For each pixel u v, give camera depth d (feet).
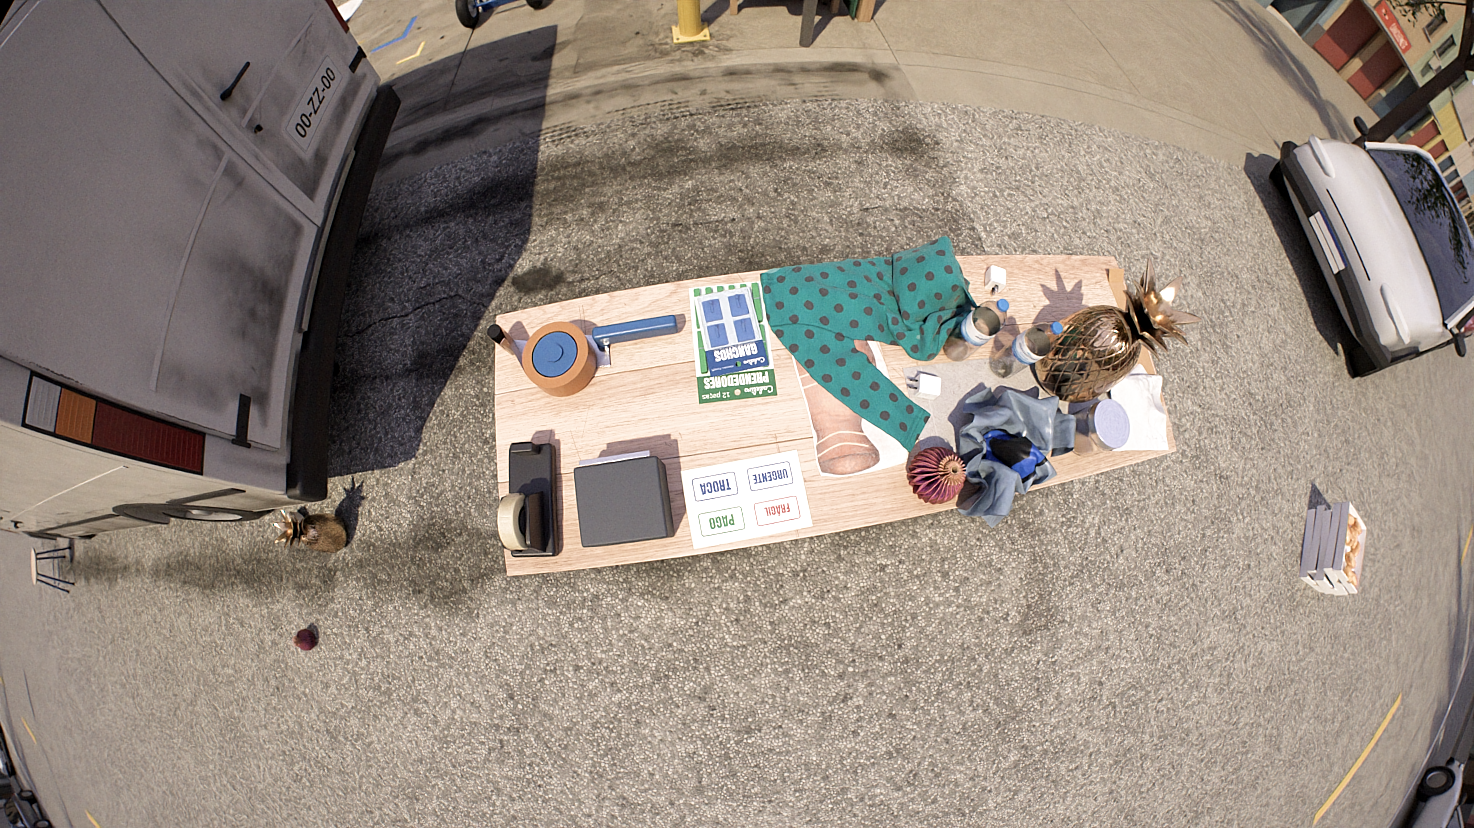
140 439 1.401
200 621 3.830
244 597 4.054
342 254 3.796
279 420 2.844
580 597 4.487
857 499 2.364
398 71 6.136
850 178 5.695
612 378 2.435
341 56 3.020
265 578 4.163
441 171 5.536
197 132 1.483
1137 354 1.937
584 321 2.496
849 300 2.495
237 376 2.353
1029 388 2.534
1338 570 3.994
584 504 2.053
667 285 2.561
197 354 1.912
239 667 3.798
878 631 4.558
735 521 2.305
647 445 2.371
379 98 4.092
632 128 5.752
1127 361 1.945
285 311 2.927
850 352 2.473
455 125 5.749
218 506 2.911
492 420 4.817
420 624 4.285
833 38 6.420
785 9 6.585
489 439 4.771
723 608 4.544
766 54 6.226
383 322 5.001
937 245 2.403
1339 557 4.061
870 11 6.373
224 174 1.918
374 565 4.376
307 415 3.277
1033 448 2.202
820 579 4.648
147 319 1.391
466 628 4.325
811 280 2.522
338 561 4.339
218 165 1.823
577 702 4.247
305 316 3.230
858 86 6.140
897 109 6.066
